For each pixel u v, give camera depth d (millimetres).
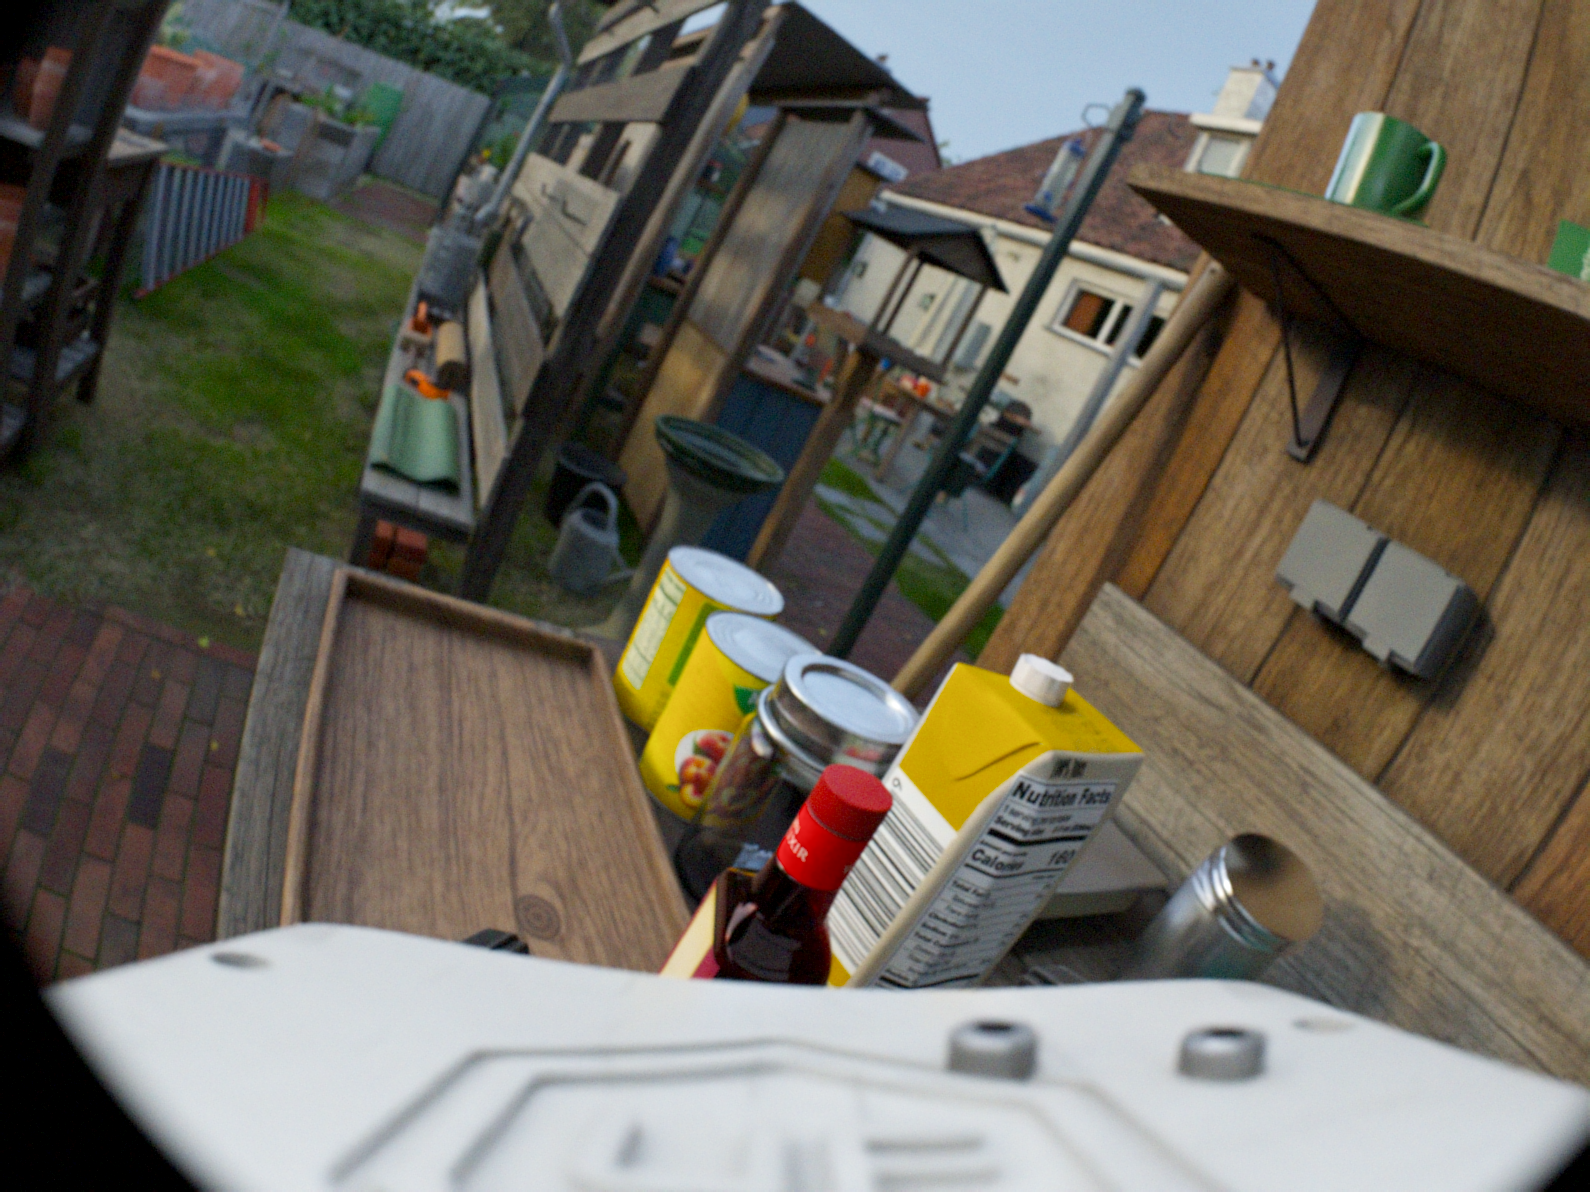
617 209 1610
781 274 2908
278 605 408
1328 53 741
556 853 359
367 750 346
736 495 2155
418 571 2128
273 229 4646
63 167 1224
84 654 1111
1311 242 509
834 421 2875
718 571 537
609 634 2239
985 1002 65
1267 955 407
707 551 561
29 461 1359
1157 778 661
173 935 804
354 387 3103
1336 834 521
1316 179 728
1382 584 532
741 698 432
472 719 417
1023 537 790
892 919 281
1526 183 539
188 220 3057
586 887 349
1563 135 509
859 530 5170
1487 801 459
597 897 346
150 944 758
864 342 2595
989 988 421
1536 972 357
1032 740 269
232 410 2329
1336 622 608
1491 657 493
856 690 414
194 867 939
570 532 2603
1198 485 758
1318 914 427
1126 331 4975
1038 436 9396
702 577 514
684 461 2041
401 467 1749
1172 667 686
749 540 3275
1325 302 602
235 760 1201
